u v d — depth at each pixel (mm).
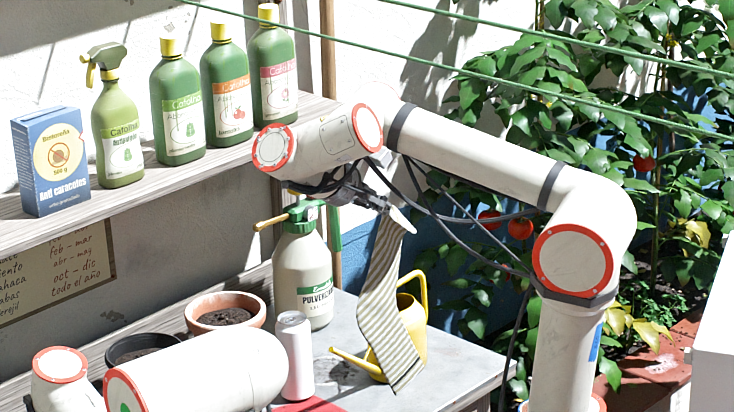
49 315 2744
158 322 2881
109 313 2853
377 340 2544
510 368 2846
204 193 2955
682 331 3700
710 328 2896
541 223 3397
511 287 3865
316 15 3056
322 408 2717
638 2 3950
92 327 2830
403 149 2250
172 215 2907
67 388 2108
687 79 3581
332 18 3016
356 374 2830
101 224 2766
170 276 2947
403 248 3481
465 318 3387
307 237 2930
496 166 2200
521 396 3398
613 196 2107
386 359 2574
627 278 4098
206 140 2764
